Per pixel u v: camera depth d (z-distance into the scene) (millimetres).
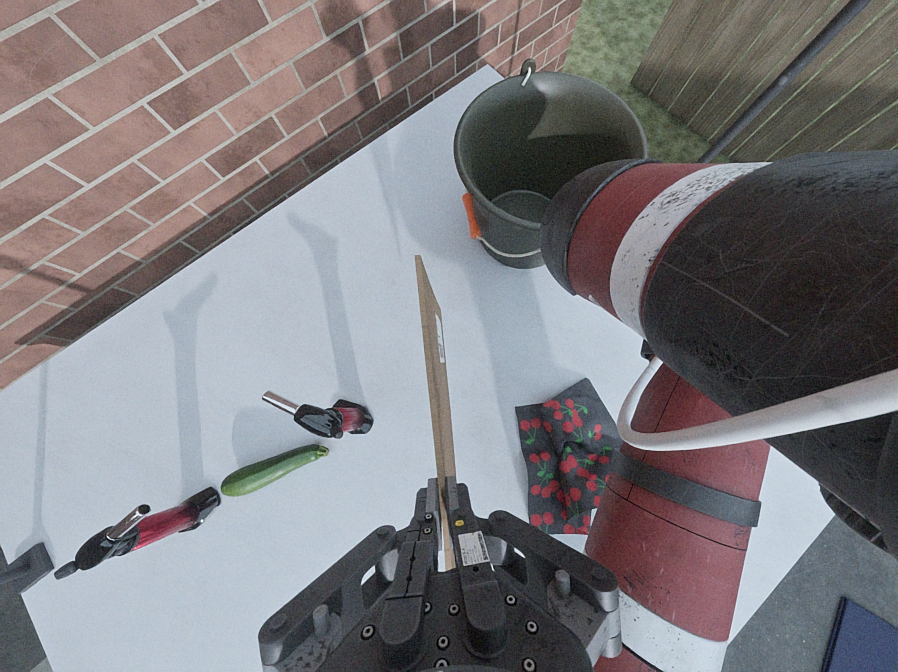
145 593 555
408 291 687
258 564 563
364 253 711
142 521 482
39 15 461
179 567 564
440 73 1011
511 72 1232
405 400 630
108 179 651
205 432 621
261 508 586
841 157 86
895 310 60
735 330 87
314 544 570
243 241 723
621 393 627
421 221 729
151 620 545
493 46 1075
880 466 61
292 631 98
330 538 572
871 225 67
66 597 556
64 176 603
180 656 532
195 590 555
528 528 134
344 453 607
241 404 633
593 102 529
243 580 558
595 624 98
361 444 611
